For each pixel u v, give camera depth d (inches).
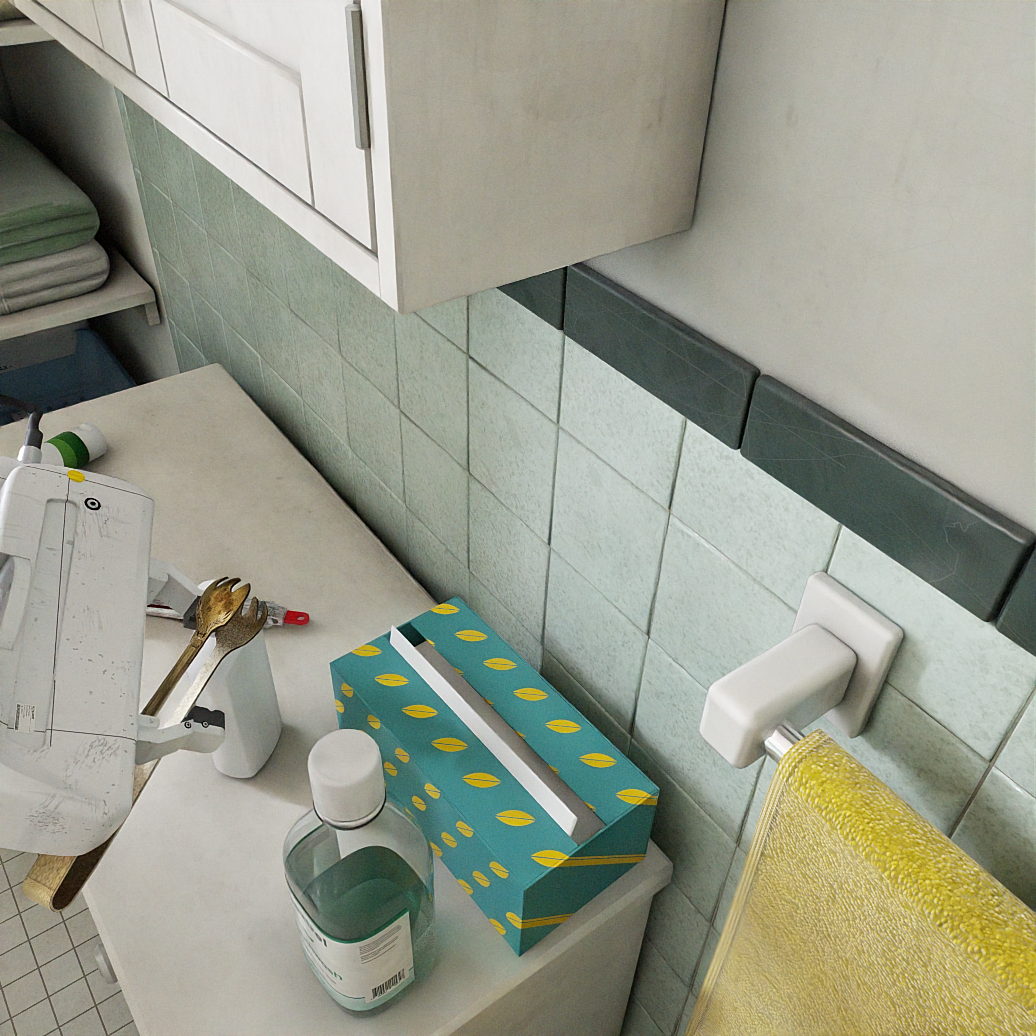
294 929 25.19
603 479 24.50
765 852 18.50
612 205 17.34
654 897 30.92
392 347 31.94
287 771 28.88
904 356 16.13
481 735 25.87
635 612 25.58
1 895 59.90
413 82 13.71
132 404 43.44
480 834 23.78
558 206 16.59
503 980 24.37
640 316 20.78
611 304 21.45
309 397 40.44
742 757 17.80
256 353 44.28
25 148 56.59
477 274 16.33
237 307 43.99
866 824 15.99
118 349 72.01
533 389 25.67
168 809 27.76
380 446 35.97
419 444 33.01
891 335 16.19
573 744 25.95
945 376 15.63
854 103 15.19
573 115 15.72
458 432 30.26
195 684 19.86
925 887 15.26
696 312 19.83
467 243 15.85
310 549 36.46
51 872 17.29
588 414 23.98
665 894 30.20
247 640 20.31
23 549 17.94
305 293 36.52
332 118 15.24
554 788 25.80
